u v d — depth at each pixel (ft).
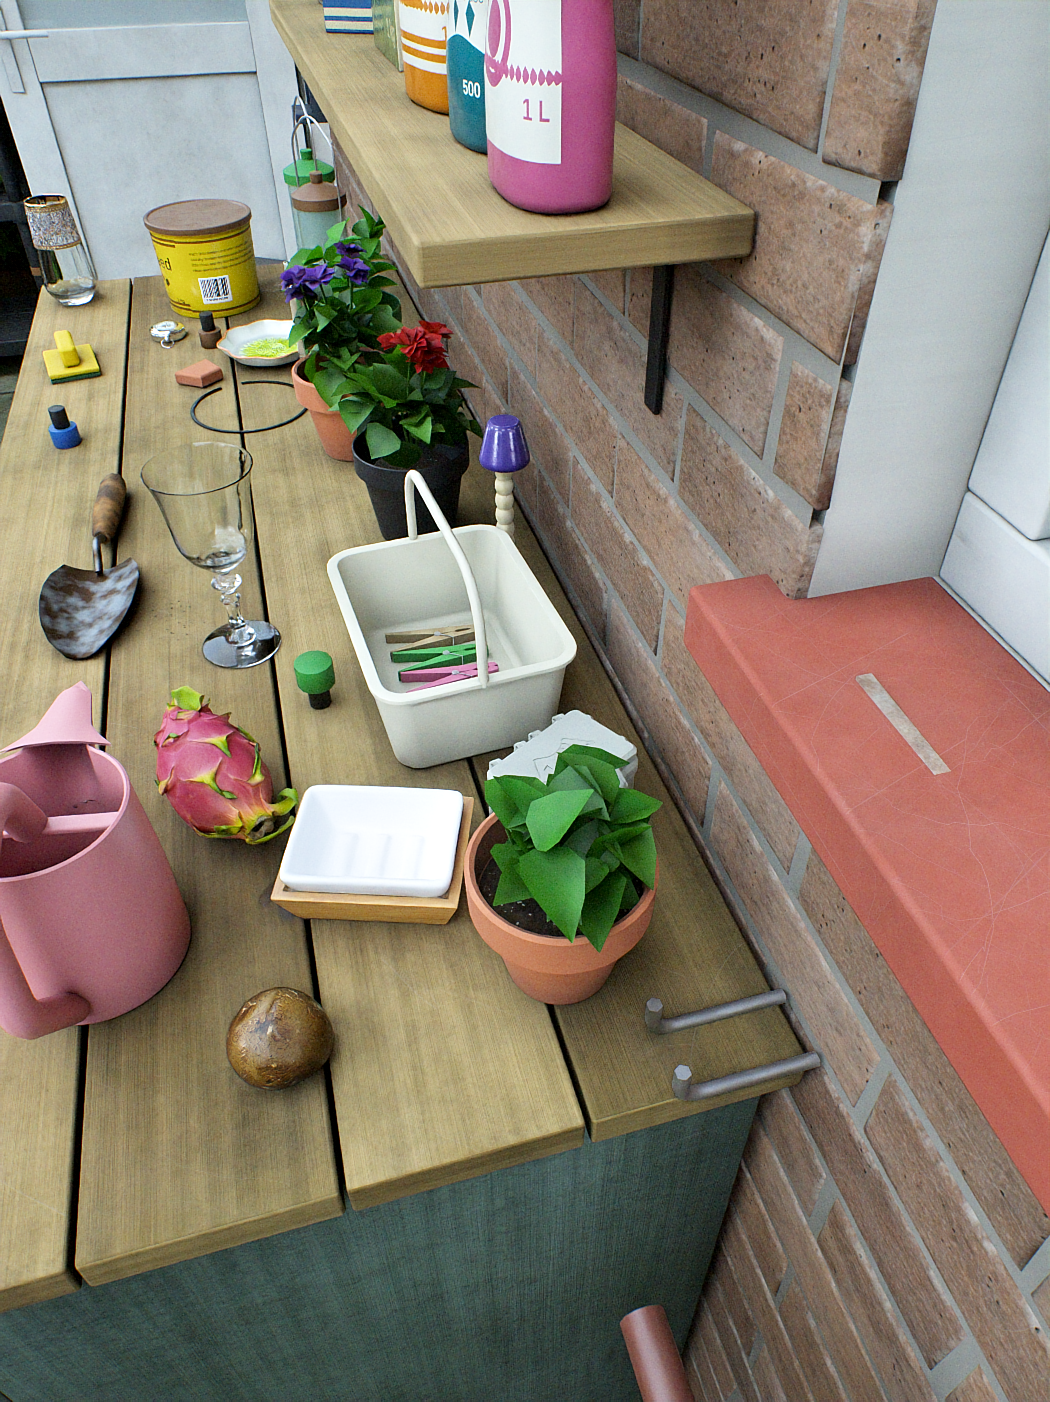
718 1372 3.196
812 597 1.753
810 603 1.740
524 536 3.427
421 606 2.995
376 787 2.320
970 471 1.665
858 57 1.283
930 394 1.541
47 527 3.481
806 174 1.460
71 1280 1.727
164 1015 2.058
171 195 9.939
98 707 2.774
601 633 2.925
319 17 3.148
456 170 1.773
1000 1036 1.125
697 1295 3.009
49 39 8.872
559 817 1.752
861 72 1.283
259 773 2.309
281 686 2.838
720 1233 2.904
